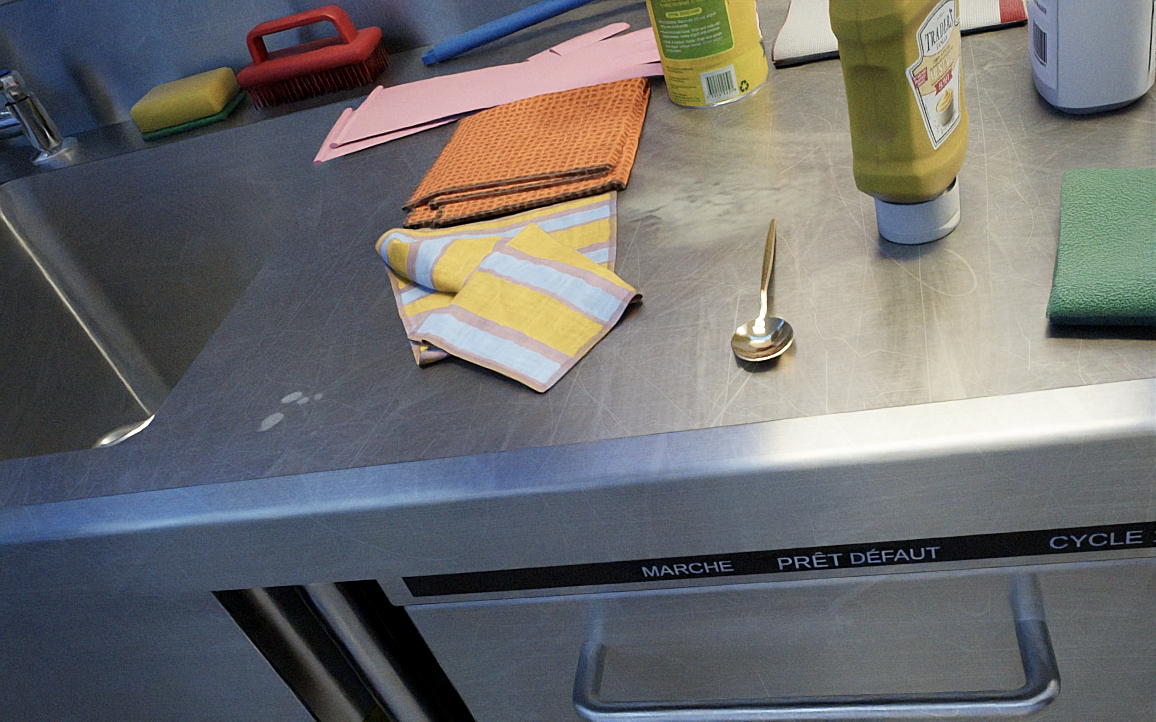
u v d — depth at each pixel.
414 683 0.674
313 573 0.488
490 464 0.443
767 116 0.665
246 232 1.080
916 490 0.391
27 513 0.522
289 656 0.716
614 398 0.474
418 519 0.448
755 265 0.529
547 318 0.529
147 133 1.043
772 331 0.473
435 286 0.595
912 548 0.473
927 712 0.481
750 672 0.568
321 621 0.615
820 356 0.454
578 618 0.558
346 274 0.662
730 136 0.658
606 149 0.670
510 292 0.548
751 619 0.536
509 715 0.638
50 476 0.568
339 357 0.579
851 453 0.386
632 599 0.540
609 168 0.647
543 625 0.568
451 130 0.815
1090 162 0.514
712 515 0.418
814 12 0.761
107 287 1.162
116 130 1.118
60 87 1.123
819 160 0.598
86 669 0.622
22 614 0.590
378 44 0.985
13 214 1.095
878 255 0.503
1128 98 0.535
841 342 0.458
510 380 0.511
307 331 0.616
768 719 0.504
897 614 0.515
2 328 1.071
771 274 0.518
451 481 0.441
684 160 0.650
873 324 0.461
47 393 1.115
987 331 0.435
